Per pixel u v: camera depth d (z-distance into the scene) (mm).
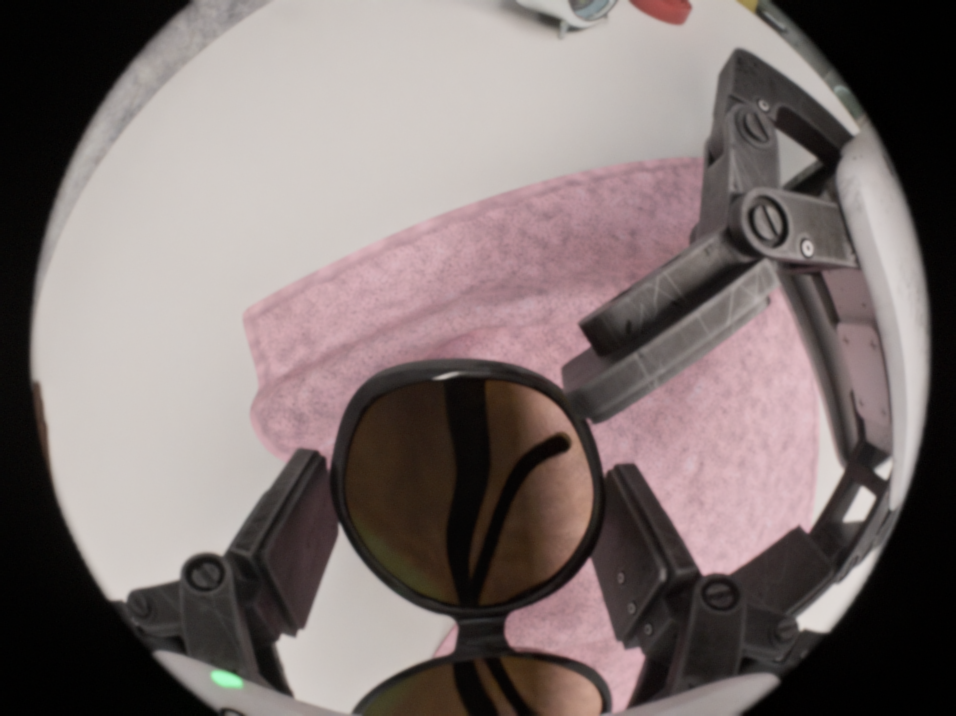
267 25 228
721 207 56
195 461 176
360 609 168
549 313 162
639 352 52
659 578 56
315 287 188
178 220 196
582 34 227
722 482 179
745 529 175
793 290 80
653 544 62
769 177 50
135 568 158
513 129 209
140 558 160
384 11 227
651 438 182
